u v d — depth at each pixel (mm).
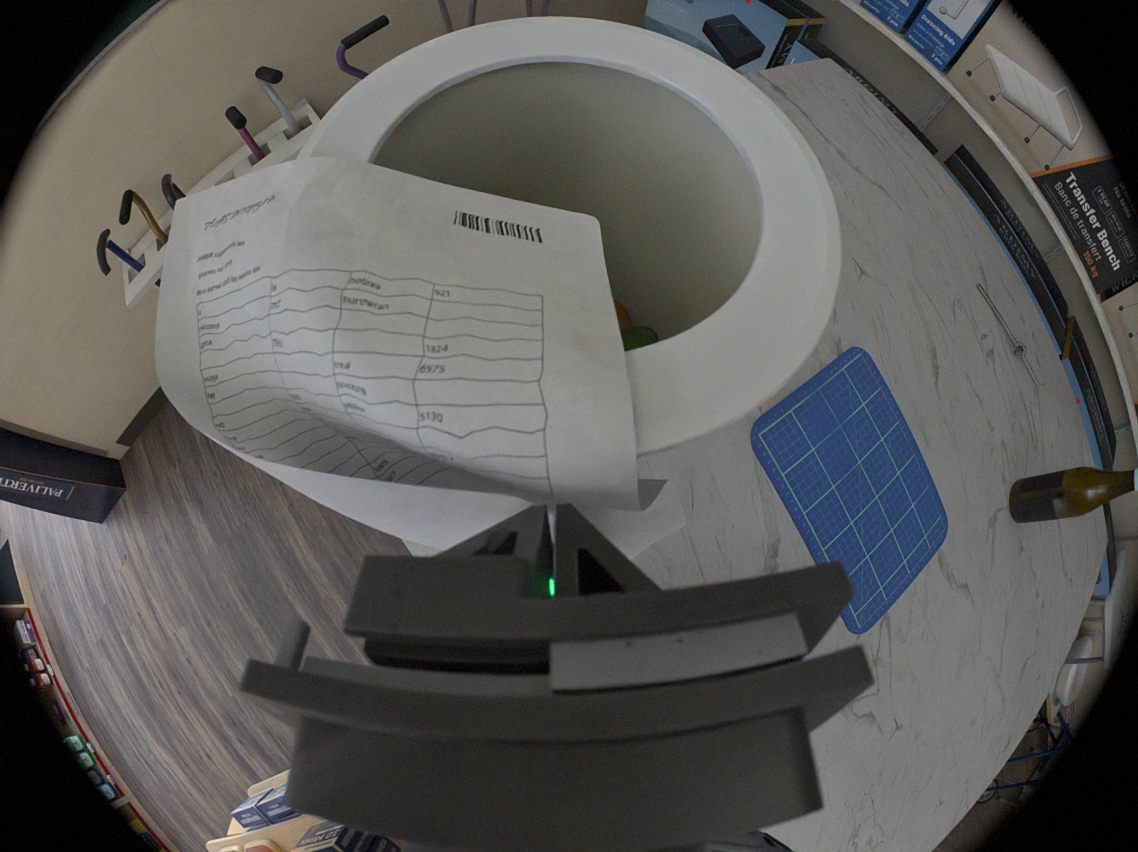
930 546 435
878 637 411
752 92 170
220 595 1159
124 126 459
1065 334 611
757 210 214
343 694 54
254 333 146
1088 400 545
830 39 875
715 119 177
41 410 686
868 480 448
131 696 970
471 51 172
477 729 51
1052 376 523
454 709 53
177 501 1212
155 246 739
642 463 442
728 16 830
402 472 198
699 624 63
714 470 444
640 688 59
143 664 1030
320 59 759
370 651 70
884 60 779
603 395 128
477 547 95
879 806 347
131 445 1232
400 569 74
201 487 1234
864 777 363
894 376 483
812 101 596
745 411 134
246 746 1025
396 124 167
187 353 147
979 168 678
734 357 141
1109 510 538
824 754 375
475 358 132
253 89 693
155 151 596
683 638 63
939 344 501
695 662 60
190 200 142
